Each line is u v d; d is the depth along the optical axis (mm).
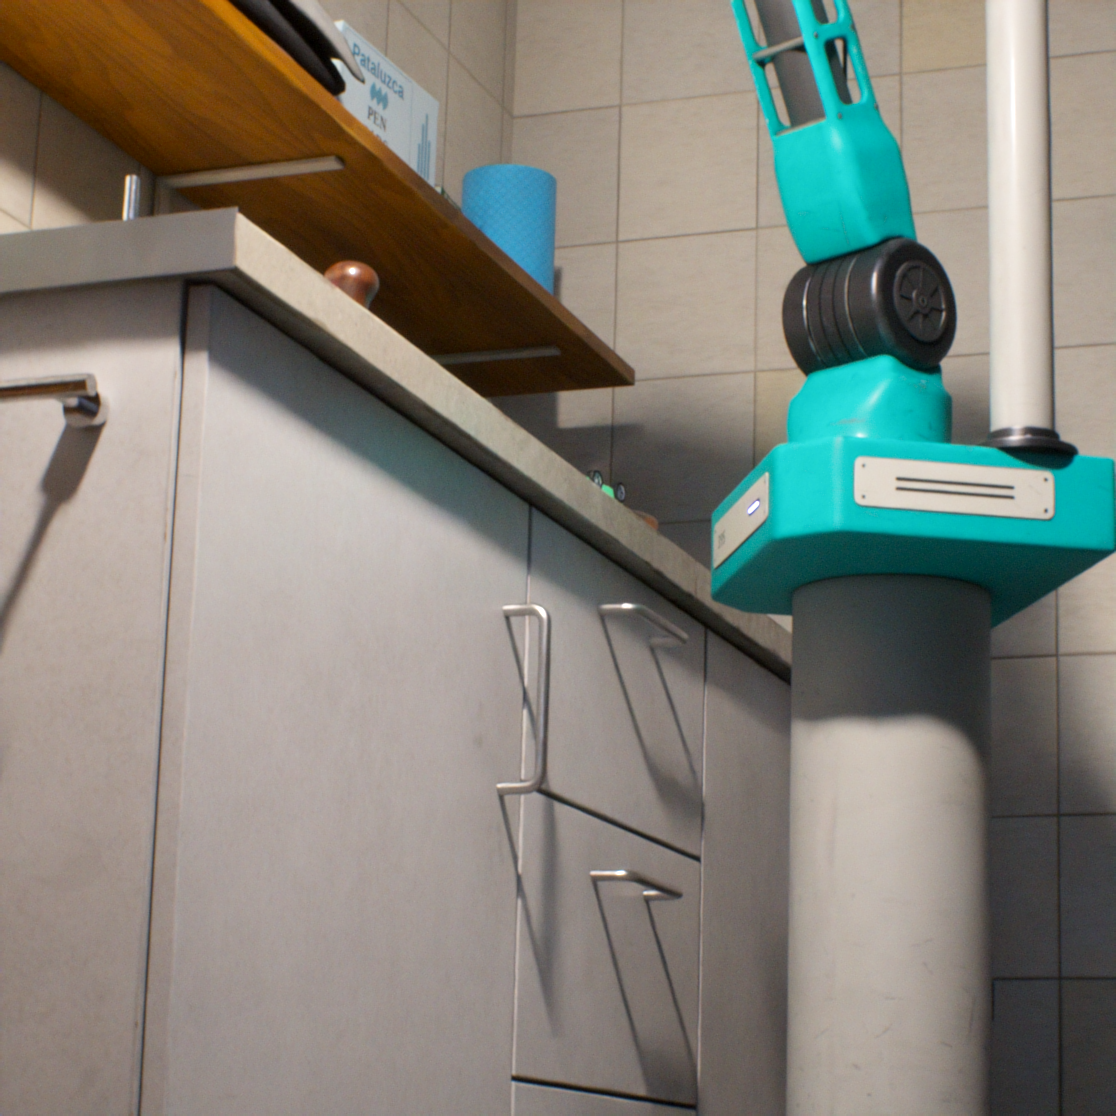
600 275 3832
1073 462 2240
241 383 1777
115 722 1698
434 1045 2017
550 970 2250
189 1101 1661
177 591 1707
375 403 1977
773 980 2861
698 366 3751
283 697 1812
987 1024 2285
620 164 3859
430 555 2058
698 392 3743
